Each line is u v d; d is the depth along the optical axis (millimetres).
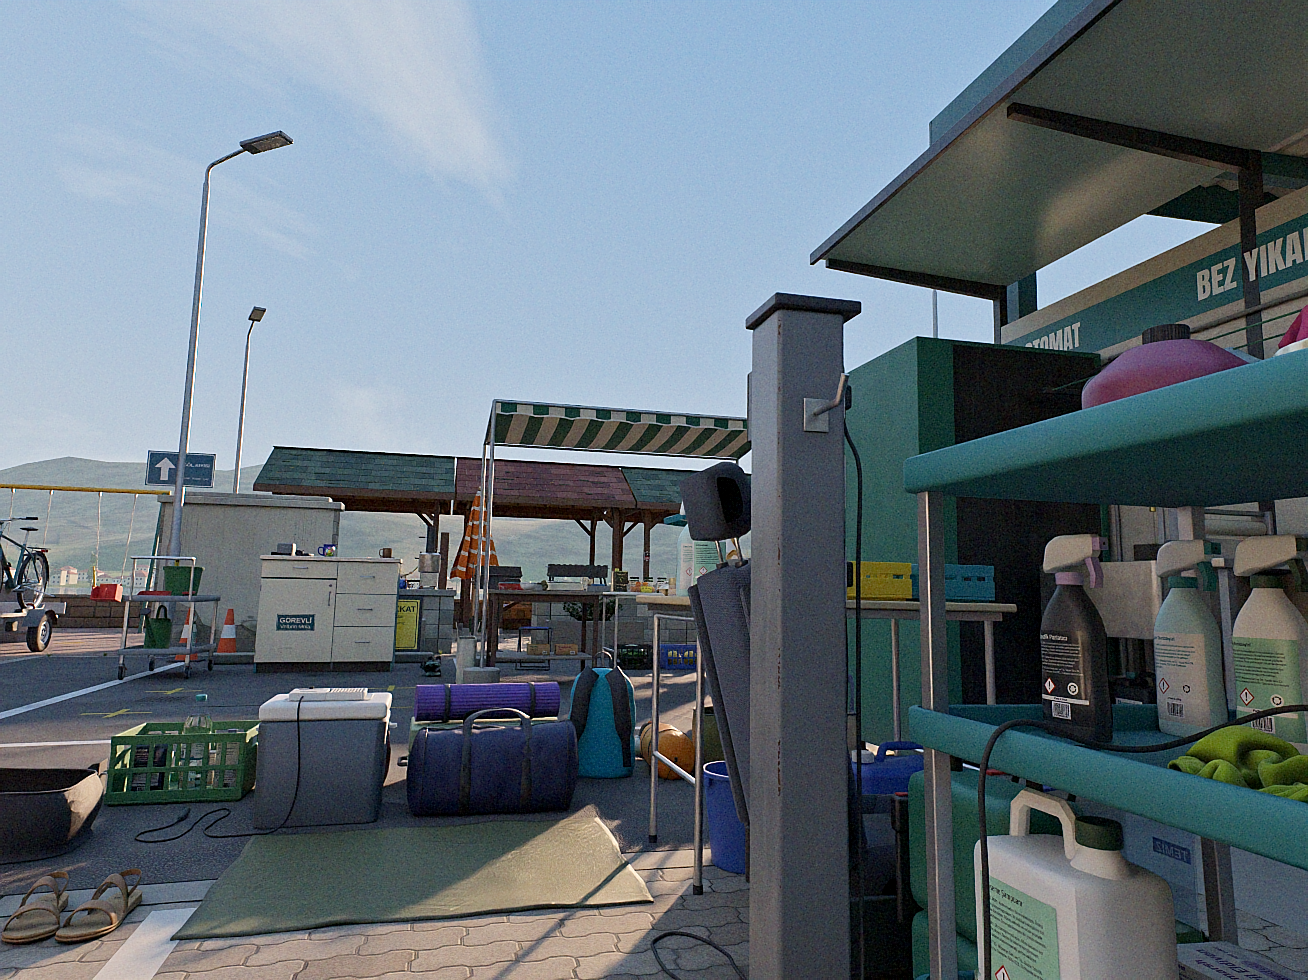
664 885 2145
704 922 1912
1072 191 3732
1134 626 3069
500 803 2776
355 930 1840
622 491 14905
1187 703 1183
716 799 2288
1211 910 1209
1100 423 845
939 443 3704
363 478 13872
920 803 1437
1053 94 3066
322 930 1839
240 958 1702
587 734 3372
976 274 4660
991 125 3268
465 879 2157
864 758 2333
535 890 2082
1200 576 1257
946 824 1112
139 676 6945
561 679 7175
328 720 2677
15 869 2233
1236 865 2473
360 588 7593
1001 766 962
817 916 1217
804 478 1295
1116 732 1214
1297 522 3078
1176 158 3308
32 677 6821
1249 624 1109
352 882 2117
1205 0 2596
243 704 5320
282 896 2030
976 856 1046
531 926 1871
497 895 2043
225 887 2083
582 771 3354
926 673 1143
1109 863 917
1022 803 1049
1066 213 3930
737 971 1657
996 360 3830
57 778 2589
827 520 1296
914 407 3725
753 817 1311
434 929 1848
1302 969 1785
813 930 1214
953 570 2319
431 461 14976
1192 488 1087
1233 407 708
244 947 1753
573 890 2088
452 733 2810
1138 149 3269
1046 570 1207
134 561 6742
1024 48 4532
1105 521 3861
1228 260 3398
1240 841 685
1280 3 2601
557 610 10298
